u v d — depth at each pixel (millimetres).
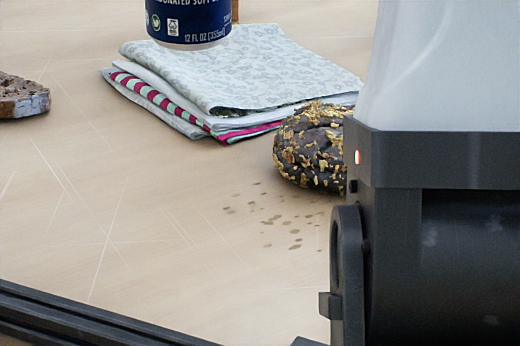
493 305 346
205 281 612
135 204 690
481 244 343
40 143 767
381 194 337
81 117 808
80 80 871
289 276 618
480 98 338
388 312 345
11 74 879
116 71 857
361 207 364
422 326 350
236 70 852
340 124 709
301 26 997
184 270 622
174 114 801
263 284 610
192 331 569
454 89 337
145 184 715
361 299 353
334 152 689
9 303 553
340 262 358
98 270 620
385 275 341
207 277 616
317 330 572
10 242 646
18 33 964
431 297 344
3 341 559
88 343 543
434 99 337
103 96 844
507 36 336
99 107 825
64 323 540
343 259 353
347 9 1042
